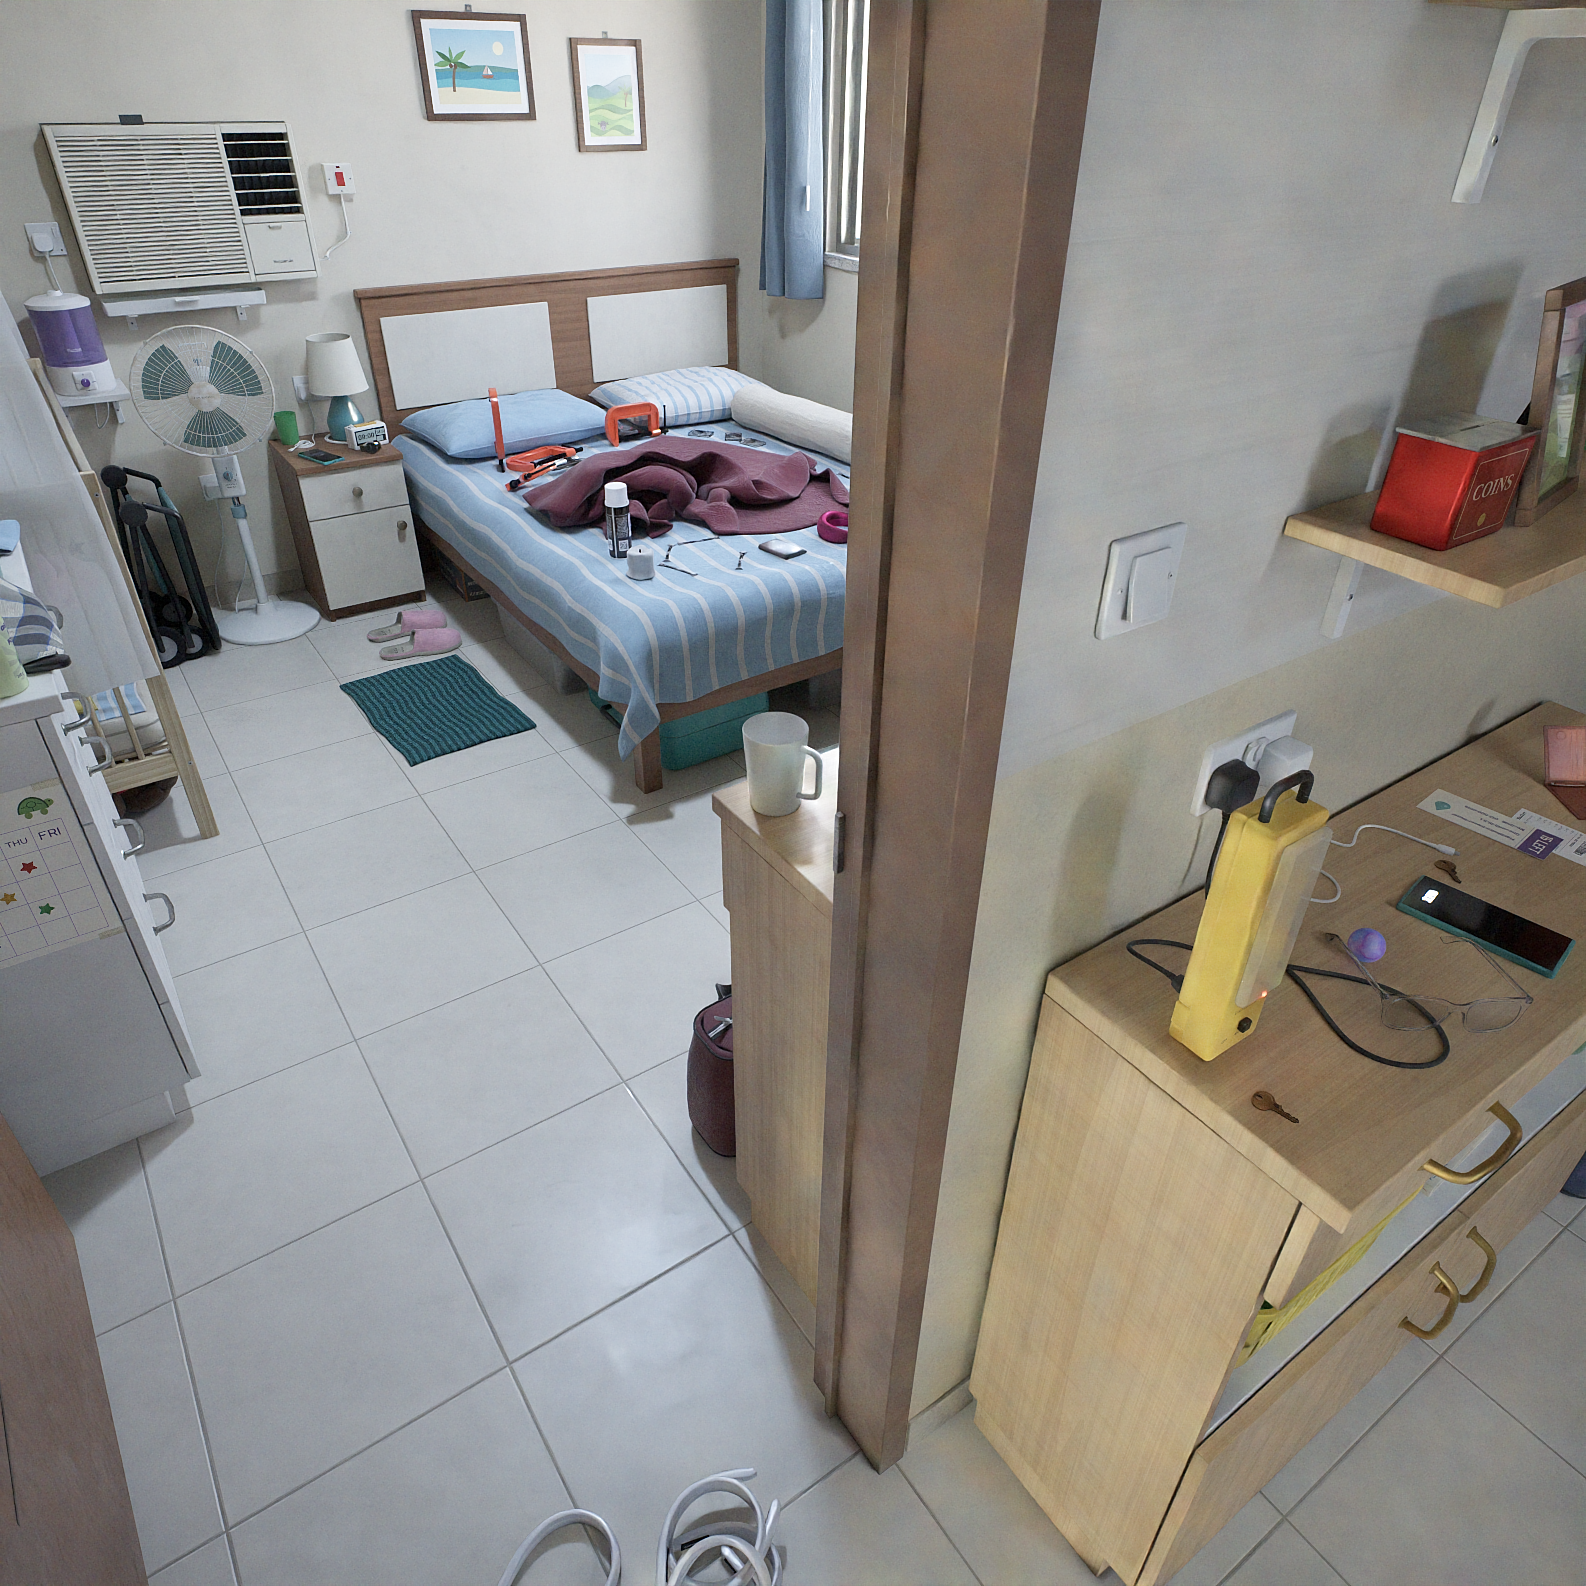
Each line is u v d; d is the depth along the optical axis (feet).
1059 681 3.011
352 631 12.383
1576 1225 6.202
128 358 11.292
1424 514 3.044
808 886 4.316
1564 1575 4.752
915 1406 4.969
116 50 10.147
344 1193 6.260
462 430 12.069
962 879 3.144
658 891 8.581
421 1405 5.281
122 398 10.820
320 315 12.112
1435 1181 4.675
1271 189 2.582
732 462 11.131
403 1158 6.465
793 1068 4.992
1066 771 3.241
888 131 2.398
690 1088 6.411
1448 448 2.940
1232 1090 3.280
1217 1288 3.476
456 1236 6.042
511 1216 6.151
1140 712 3.324
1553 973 3.688
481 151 12.270
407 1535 4.816
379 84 11.433
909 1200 3.918
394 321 12.419
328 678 11.439
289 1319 5.631
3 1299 4.167
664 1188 6.319
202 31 10.432
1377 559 3.093
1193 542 3.069
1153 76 2.227
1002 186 2.187
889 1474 5.053
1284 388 2.977
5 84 9.829
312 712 10.842
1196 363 2.719
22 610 5.909
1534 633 4.909
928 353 2.508
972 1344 5.019
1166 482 2.872
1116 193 2.315
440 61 11.618
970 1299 4.748
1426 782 4.725
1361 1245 4.173
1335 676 3.968
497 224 12.718
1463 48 2.744
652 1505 4.930
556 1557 4.753
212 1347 5.503
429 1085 6.927
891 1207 4.057
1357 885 4.118
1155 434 2.756
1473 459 2.901
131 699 8.674
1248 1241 3.292
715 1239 6.049
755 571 9.703
